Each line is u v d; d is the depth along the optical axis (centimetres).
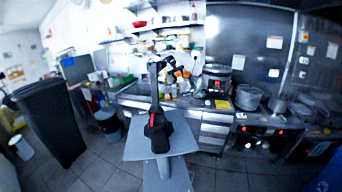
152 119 63.6
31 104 67.4
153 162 123.2
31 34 255.8
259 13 85.6
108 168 114.6
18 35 208.2
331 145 60.7
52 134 89.7
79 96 199.3
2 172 40.6
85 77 201.7
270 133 76.3
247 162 106.1
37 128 73.6
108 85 154.0
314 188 34.3
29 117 66.3
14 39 197.9
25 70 264.3
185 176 104.0
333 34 46.0
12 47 198.4
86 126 189.7
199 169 110.8
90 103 216.5
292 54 86.7
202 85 118.0
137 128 72.8
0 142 70.4
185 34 125.5
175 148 56.2
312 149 55.4
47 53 280.8
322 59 66.6
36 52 294.5
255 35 98.6
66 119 108.3
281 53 92.7
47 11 198.9
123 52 178.2
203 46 130.4
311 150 56.2
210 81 102.7
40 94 76.0
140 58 172.7
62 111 101.9
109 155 132.9
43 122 80.1
